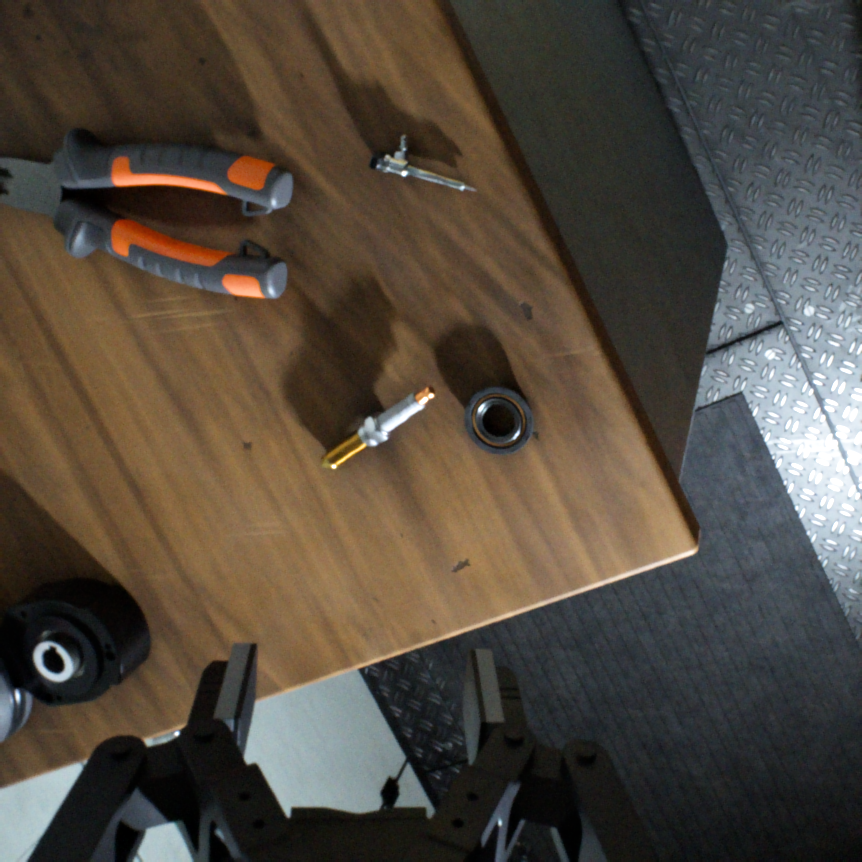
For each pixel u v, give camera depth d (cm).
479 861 20.8
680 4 121.5
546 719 154.6
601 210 60.0
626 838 21.8
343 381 48.1
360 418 48.4
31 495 54.9
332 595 51.8
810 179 123.4
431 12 42.2
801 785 146.6
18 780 61.5
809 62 119.7
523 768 23.6
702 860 154.7
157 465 52.2
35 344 52.0
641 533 46.4
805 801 147.3
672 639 145.3
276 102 45.0
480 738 25.4
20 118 48.5
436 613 50.5
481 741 25.5
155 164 44.9
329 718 140.3
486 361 46.0
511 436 45.9
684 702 147.6
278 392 49.2
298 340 48.1
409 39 42.7
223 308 48.6
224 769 22.4
